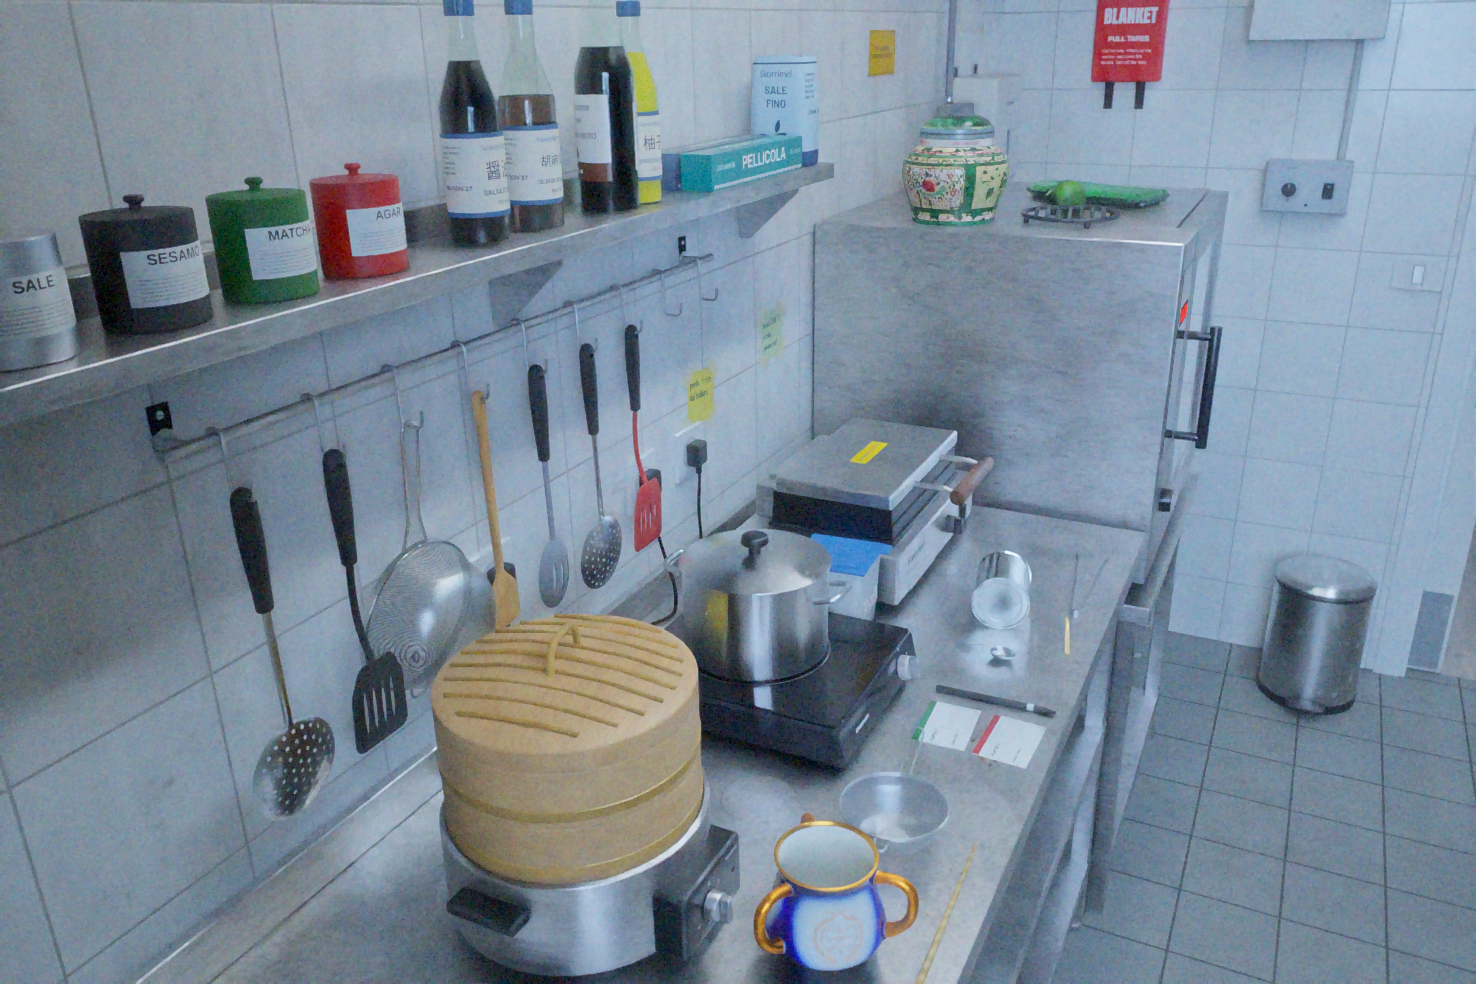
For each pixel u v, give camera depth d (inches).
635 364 62.96
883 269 86.42
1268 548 132.73
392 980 44.85
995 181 83.52
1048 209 86.94
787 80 72.10
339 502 44.76
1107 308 79.98
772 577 58.97
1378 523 126.48
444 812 46.53
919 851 51.27
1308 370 124.52
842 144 91.19
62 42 35.16
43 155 35.15
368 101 46.47
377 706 48.19
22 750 37.38
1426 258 116.11
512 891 42.63
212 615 43.34
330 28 44.21
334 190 40.98
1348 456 125.58
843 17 87.68
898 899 48.47
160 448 39.97
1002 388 85.33
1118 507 84.36
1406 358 119.90
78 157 36.13
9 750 36.99
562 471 62.81
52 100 35.14
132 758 41.14
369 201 41.36
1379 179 115.67
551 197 51.15
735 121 74.64
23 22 34.04
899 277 86.06
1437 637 129.10
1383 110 113.58
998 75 115.37
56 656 37.95
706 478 78.51
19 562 36.36
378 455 49.96
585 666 44.49
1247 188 121.31
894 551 71.41
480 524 57.06
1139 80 121.02
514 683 43.57
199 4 39.10
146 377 33.11
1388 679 130.12
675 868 44.38
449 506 54.73
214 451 42.33
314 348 45.86
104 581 39.11
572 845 41.98
